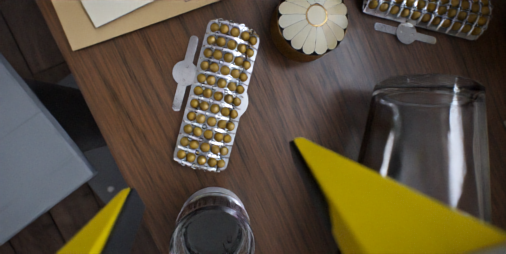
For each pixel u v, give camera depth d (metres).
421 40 0.208
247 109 0.193
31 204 0.194
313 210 0.201
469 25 0.204
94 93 0.179
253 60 0.191
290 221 0.199
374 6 0.194
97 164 0.919
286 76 0.196
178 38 0.185
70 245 0.071
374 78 0.205
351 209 0.055
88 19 0.174
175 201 0.187
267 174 0.196
